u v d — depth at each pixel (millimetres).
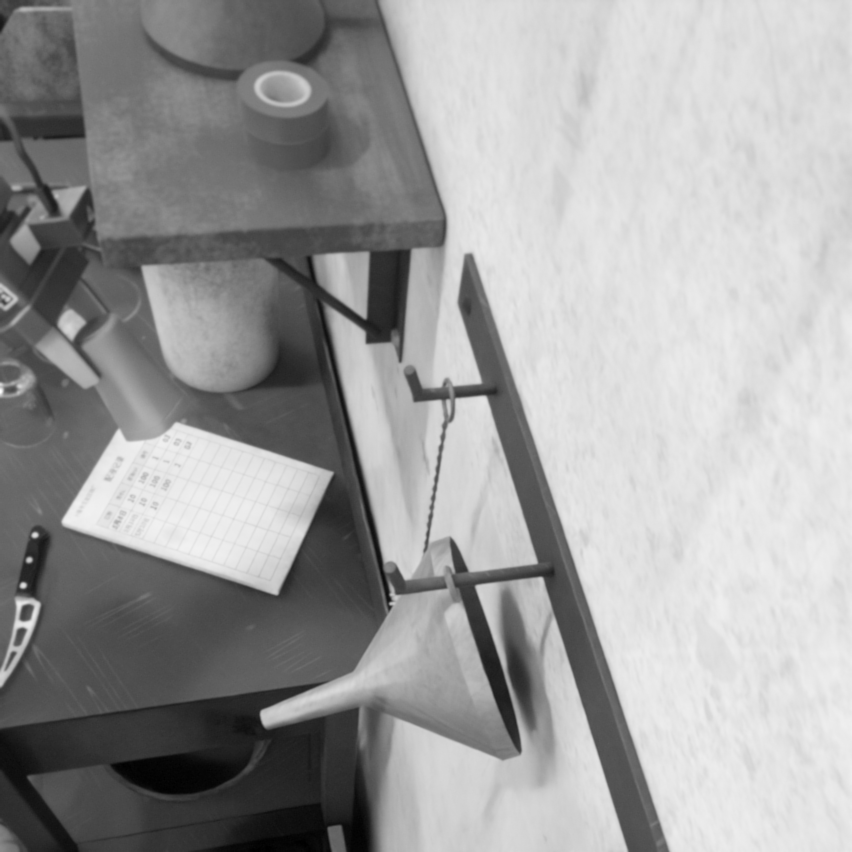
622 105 396
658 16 358
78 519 1240
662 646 440
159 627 1196
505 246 565
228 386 1352
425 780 1137
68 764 1421
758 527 345
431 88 664
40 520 1244
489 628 694
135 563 1231
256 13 694
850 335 281
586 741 561
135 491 1267
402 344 881
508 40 509
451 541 630
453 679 562
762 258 318
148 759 1781
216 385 1348
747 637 365
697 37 335
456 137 625
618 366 439
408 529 997
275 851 1942
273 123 646
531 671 647
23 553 1221
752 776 377
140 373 868
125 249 641
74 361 841
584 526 511
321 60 730
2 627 1175
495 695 692
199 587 1226
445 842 1071
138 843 1716
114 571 1223
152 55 713
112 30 721
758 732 368
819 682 323
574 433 504
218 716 1385
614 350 440
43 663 1160
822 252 287
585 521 508
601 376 459
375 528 1211
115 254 642
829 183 280
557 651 587
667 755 453
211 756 1795
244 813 1759
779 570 336
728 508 364
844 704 312
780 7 289
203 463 1297
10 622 1179
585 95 429
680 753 439
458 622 552
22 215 789
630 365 427
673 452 400
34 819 1448
